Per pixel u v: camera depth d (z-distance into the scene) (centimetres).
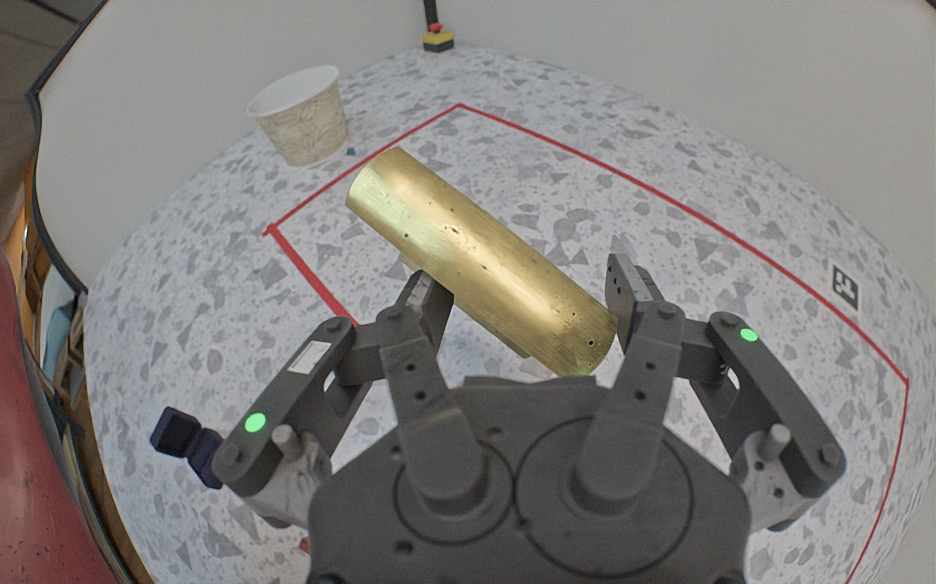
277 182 55.6
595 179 51.5
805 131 46.7
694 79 57.4
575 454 5.8
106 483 76.8
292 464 6.4
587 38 66.5
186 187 59.5
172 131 51.6
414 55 86.4
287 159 55.4
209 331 38.7
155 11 27.7
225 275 44.0
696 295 39.5
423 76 76.4
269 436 6.1
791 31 35.6
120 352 36.4
